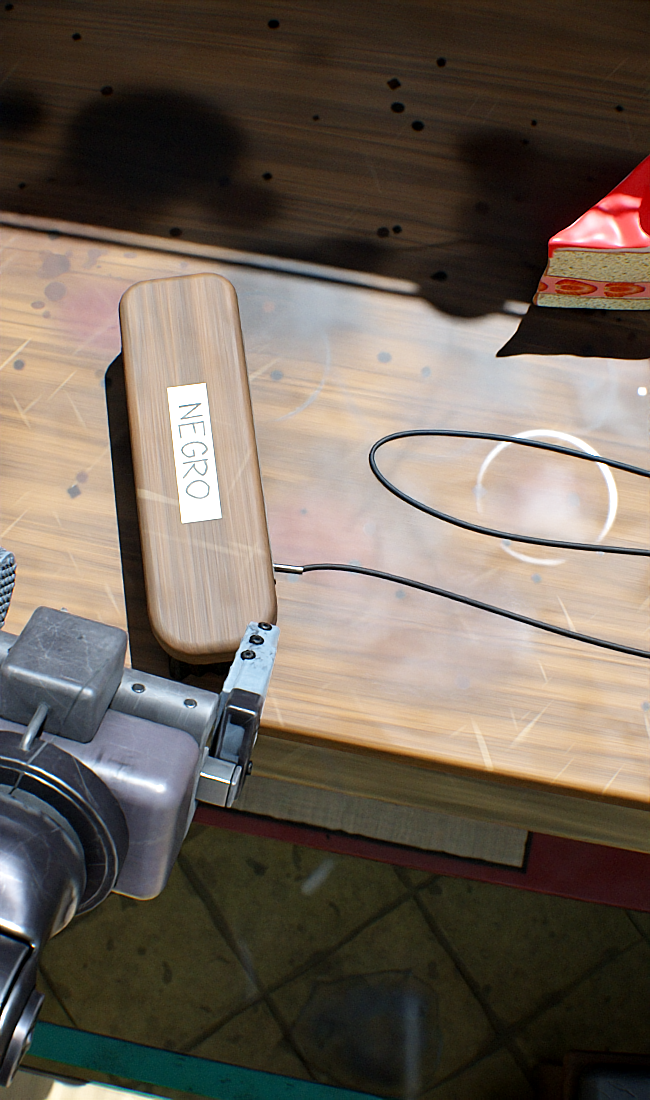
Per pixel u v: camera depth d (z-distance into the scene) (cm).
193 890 133.1
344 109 70.9
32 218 69.1
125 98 71.3
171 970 130.8
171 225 68.9
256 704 48.8
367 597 62.9
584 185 69.3
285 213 69.0
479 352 66.5
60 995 130.1
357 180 69.6
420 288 67.6
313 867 133.7
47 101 71.4
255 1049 128.4
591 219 61.5
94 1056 115.5
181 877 133.5
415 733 61.0
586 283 64.5
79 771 43.3
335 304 67.4
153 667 62.0
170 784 44.2
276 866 133.7
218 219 69.0
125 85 71.6
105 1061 115.4
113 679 45.7
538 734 60.9
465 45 72.1
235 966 130.8
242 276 67.9
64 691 43.7
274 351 66.7
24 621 62.8
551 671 61.7
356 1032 128.7
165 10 73.1
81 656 44.9
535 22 72.6
